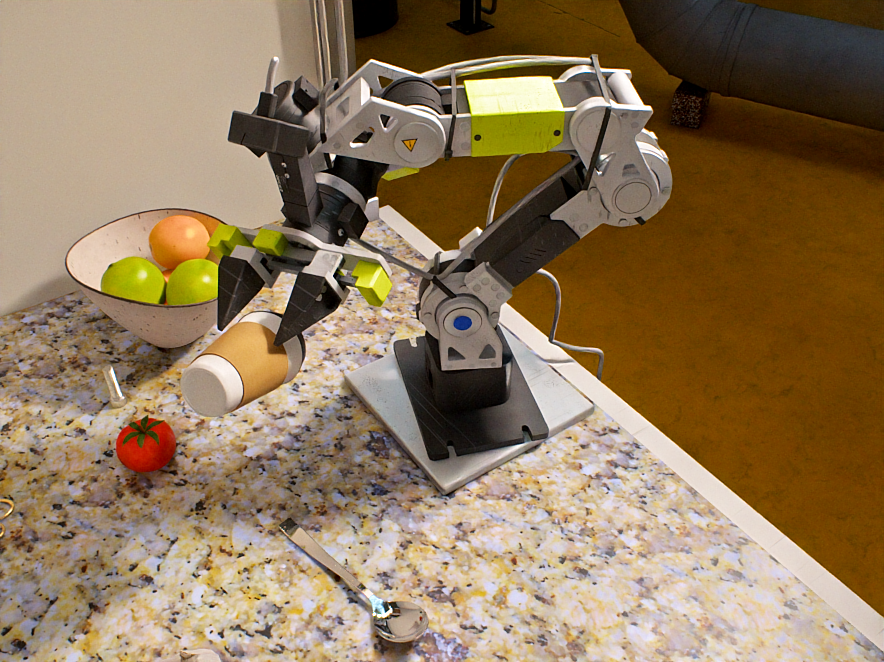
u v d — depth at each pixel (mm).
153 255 988
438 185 2795
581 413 912
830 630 731
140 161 1053
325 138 688
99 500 842
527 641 725
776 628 733
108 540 806
